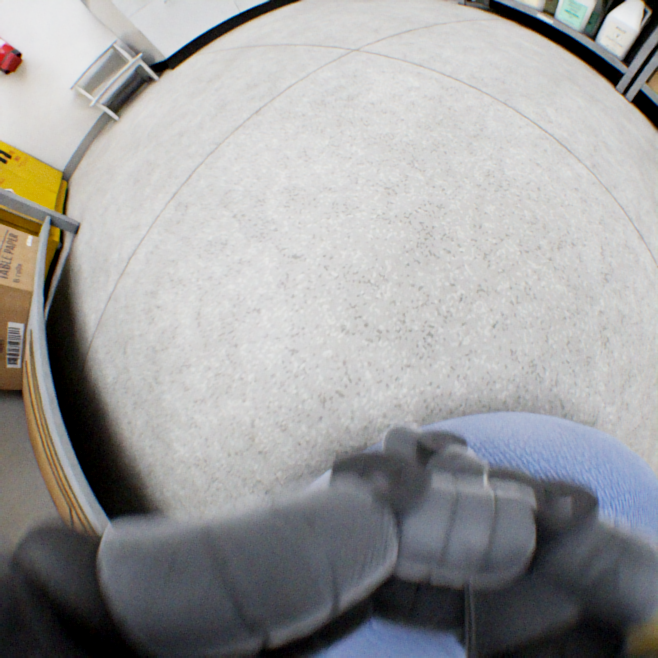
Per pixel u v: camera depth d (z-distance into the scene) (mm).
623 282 174
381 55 302
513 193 228
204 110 391
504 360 217
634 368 157
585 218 197
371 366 249
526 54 218
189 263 323
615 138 157
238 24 549
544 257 213
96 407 368
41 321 243
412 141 265
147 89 639
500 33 238
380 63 297
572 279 201
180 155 378
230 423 280
